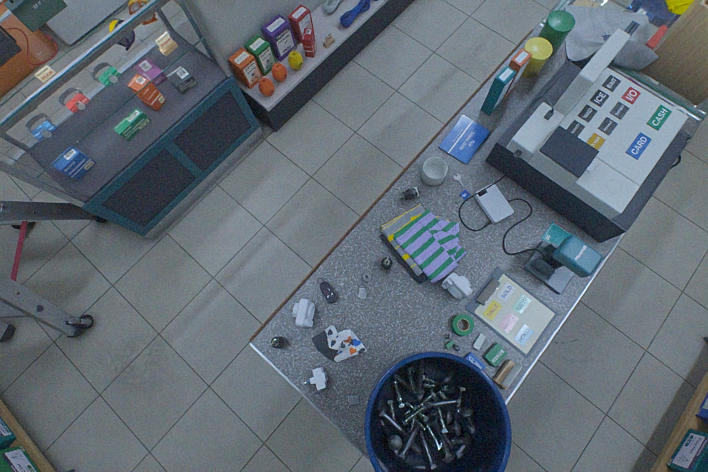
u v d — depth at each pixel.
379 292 0.931
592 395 1.697
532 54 1.031
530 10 2.347
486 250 0.957
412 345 0.893
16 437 1.575
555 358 1.746
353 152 2.078
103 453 1.664
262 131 2.128
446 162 1.031
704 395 1.550
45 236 1.968
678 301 1.811
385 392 0.797
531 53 1.032
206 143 1.792
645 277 1.848
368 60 2.257
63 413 1.715
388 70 2.233
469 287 0.842
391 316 0.913
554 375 1.725
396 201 1.000
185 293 1.867
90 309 1.852
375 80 2.214
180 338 1.804
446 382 0.755
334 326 0.909
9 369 1.775
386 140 2.096
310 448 1.656
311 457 1.646
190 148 1.728
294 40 1.928
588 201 0.864
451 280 0.849
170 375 1.756
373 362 0.883
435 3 2.377
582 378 1.719
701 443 1.414
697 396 1.552
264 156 2.081
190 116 1.597
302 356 0.890
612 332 1.775
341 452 1.650
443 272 0.922
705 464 1.363
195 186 1.926
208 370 1.759
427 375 0.806
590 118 0.889
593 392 1.701
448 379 0.767
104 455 1.662
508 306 0.912
